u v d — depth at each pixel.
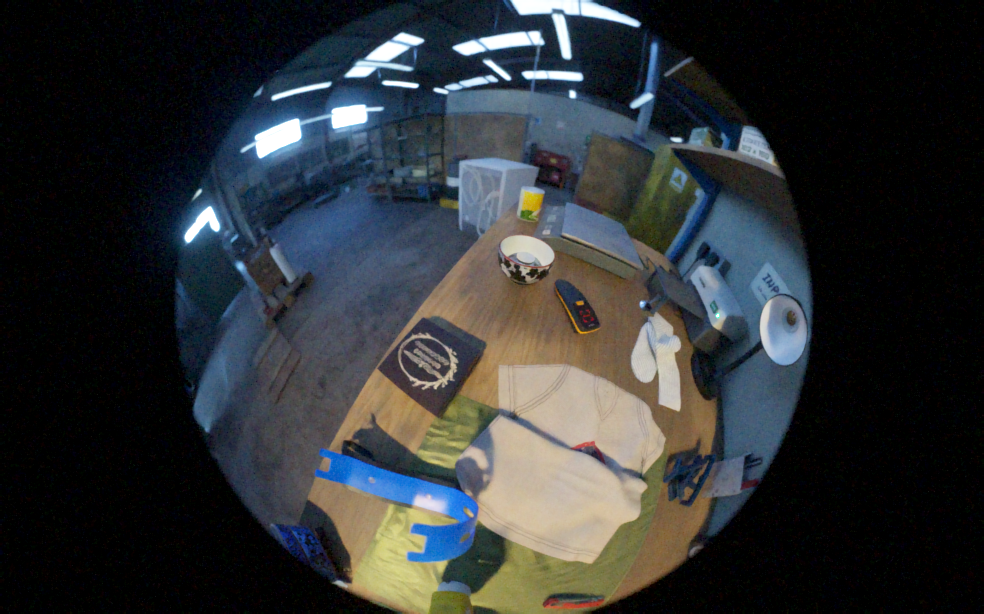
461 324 0.293
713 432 0.149
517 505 0.128
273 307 1.016
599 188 2.036
